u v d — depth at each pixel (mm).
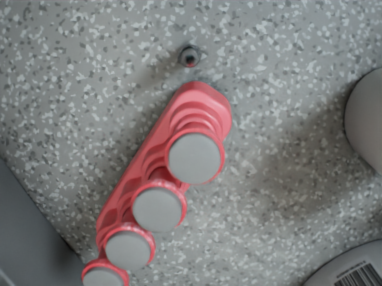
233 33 172
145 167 146
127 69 177
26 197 193
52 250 190
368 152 158
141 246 125
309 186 198
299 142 190
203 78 179
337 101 183
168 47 174
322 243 210
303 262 214
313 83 180
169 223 120
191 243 208
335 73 178
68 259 199
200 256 211
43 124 185
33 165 192
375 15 168
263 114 185
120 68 176
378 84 157
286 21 170
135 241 124
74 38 171
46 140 188
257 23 170
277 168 194
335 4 167
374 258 193
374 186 199
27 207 190
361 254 202
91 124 185
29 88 179
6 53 172
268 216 203
